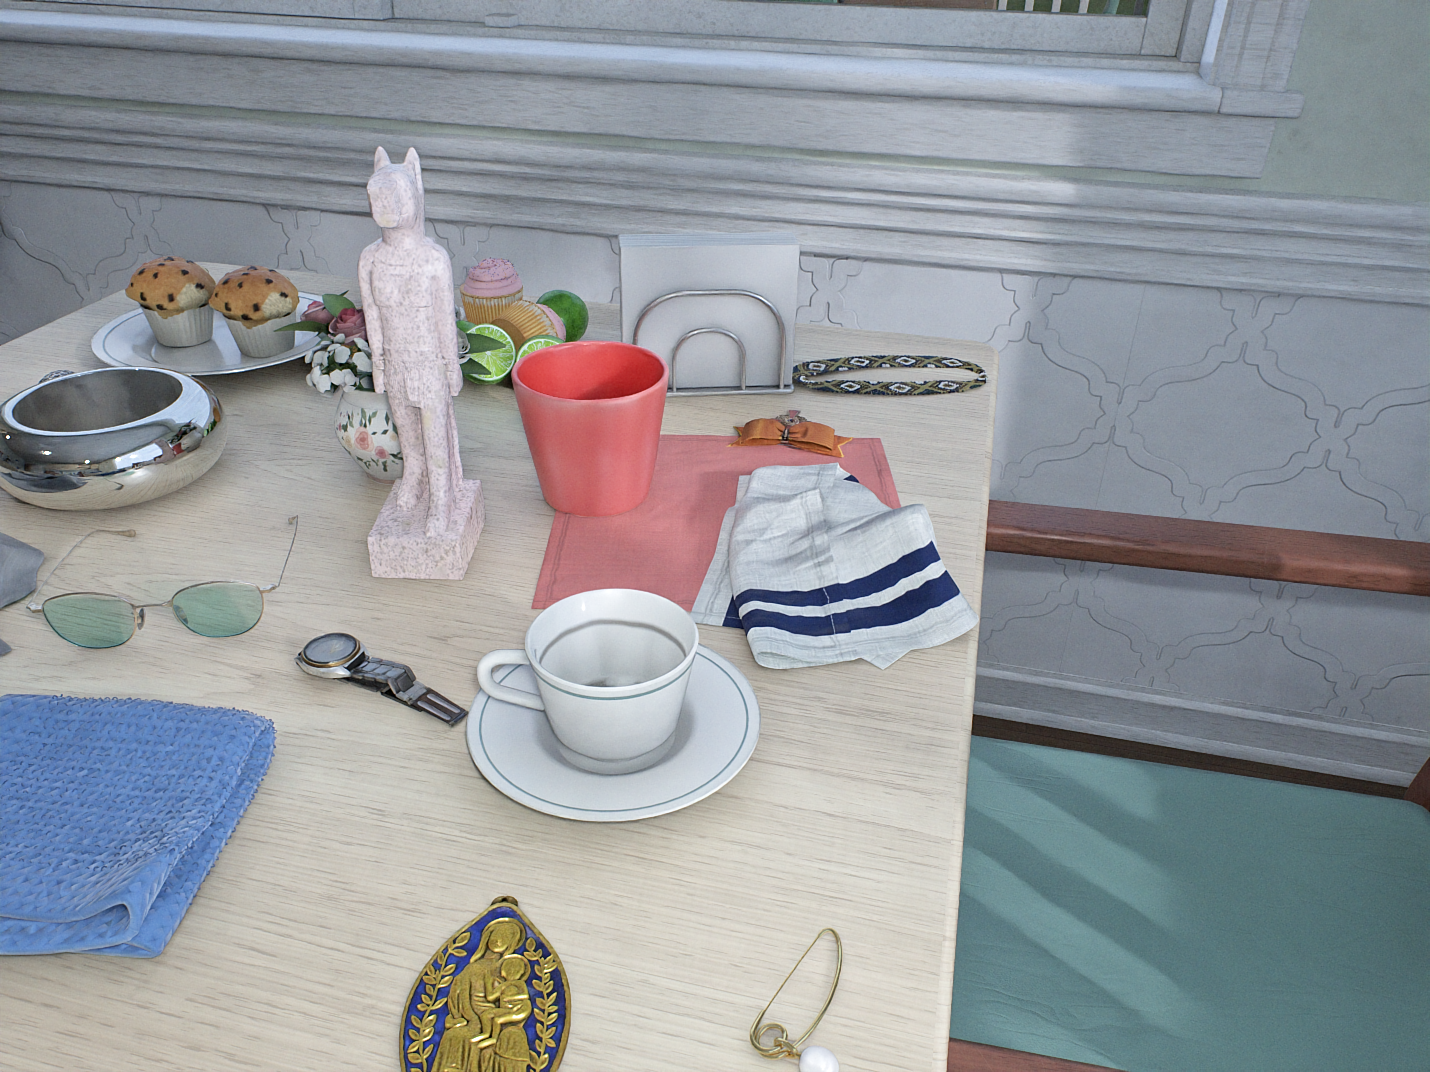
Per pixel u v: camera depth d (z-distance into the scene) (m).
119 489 0.765
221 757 0.536
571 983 0.461
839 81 1.324
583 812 0.518
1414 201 1.270
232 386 0.970
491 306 1.089
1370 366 1.369
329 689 0.621
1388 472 1.428
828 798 0.554
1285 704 1.629
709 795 0.554
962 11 1.409
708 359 0.960
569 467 0.756
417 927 0.484
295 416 0.920
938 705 0.617
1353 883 0.875
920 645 0.660
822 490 0.779
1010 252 1.401
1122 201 1.321
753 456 0.869
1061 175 1.349
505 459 0.861
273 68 1.508
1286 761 1.661
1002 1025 0.763
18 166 1.694
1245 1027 0.765
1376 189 1.276
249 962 0.468
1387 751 1.620
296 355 0.977
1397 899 0.863
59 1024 0.442
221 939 0.477
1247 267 1.343
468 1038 0.433
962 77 1.296
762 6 1.462
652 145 1.451
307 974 0.463
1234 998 0.785
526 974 0.459
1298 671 1.597
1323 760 1.650
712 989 0.459
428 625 0.673
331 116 1.539
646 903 0.497
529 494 0.814
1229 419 1.443
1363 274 1.317
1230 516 1.507
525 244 1.560
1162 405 1.455
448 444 0.708
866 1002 0.455
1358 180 1.276
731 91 1.378
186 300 0.993
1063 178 1.345
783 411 0.944
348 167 1.562
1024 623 1.667
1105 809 0.939
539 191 1.510
